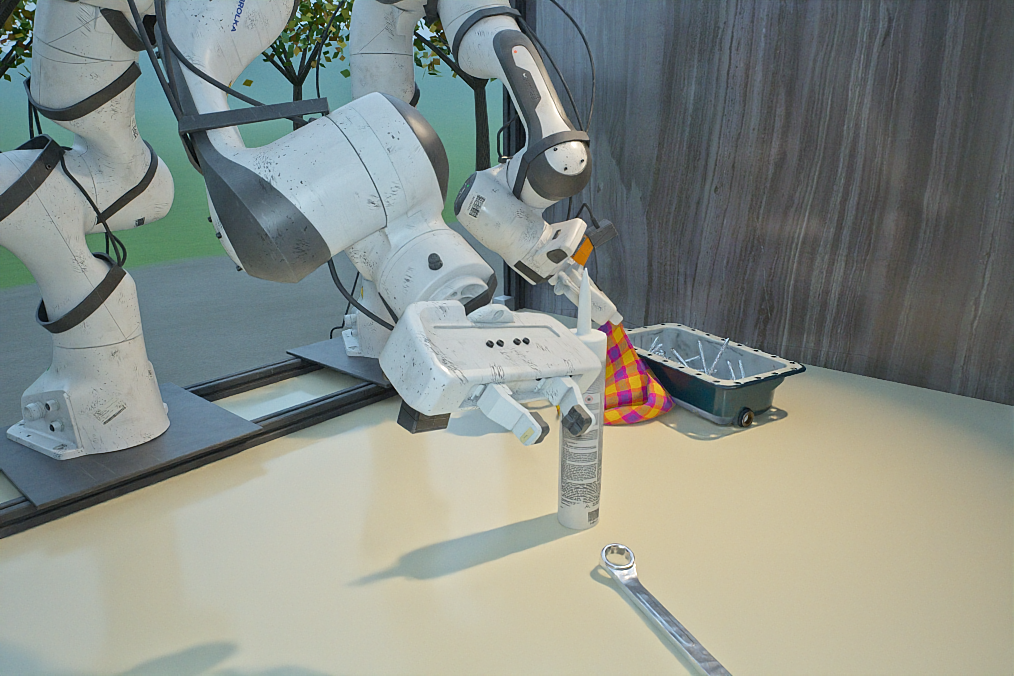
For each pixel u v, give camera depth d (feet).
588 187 5.242
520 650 2.004
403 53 3.824
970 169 3.656
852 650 1.982
